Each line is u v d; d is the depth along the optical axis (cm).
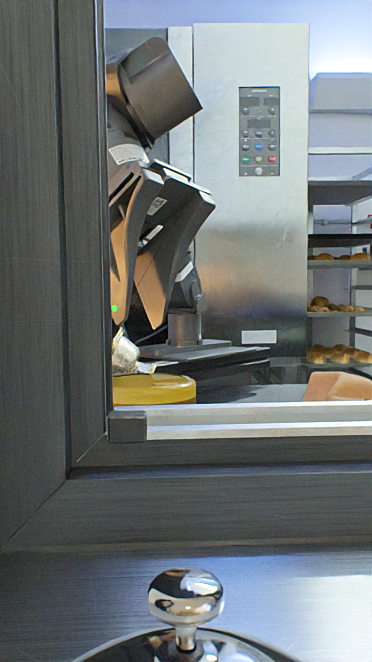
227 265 190.0
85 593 22.9
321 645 19.5
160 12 284.8
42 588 23.3
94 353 28.2
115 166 48.6
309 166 294.7
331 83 278.5
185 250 50.8
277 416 34.0
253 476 27.0
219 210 188.4
